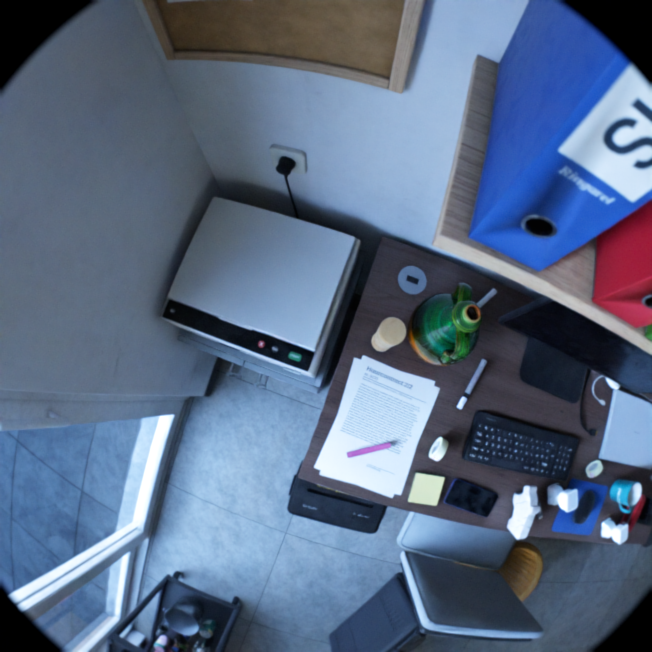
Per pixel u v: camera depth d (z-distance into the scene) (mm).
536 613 1424
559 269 288
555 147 151
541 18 172
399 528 1530
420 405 885
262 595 1468
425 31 330
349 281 1053
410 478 859
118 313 739
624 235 241
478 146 306
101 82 390
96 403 875
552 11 145
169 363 1107
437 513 845
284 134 672
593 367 764
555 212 203
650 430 851
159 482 1520
